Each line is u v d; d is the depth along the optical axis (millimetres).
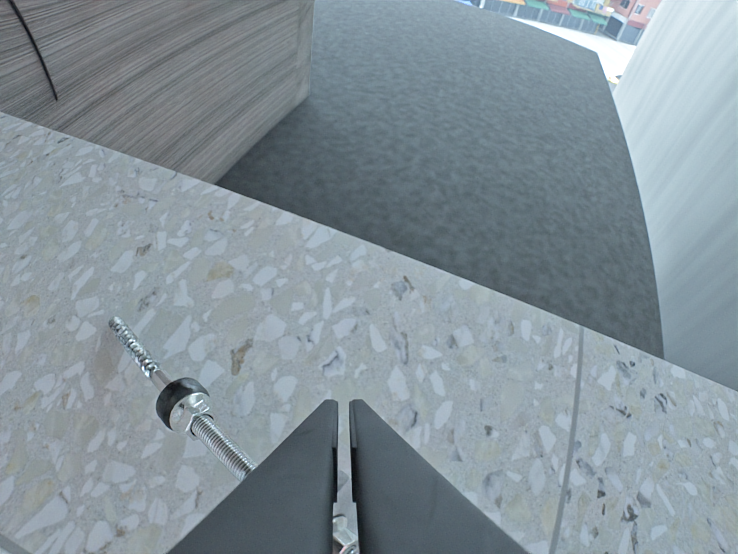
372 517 66
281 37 1487
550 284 1413
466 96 2223
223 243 268
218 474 181
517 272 1426
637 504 190
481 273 1399
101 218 268
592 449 210
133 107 934
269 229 281
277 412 205
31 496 154
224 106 1344
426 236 1472
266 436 197
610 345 258
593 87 2779
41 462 164
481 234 1519
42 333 207
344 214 1485
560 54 3153
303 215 1456
